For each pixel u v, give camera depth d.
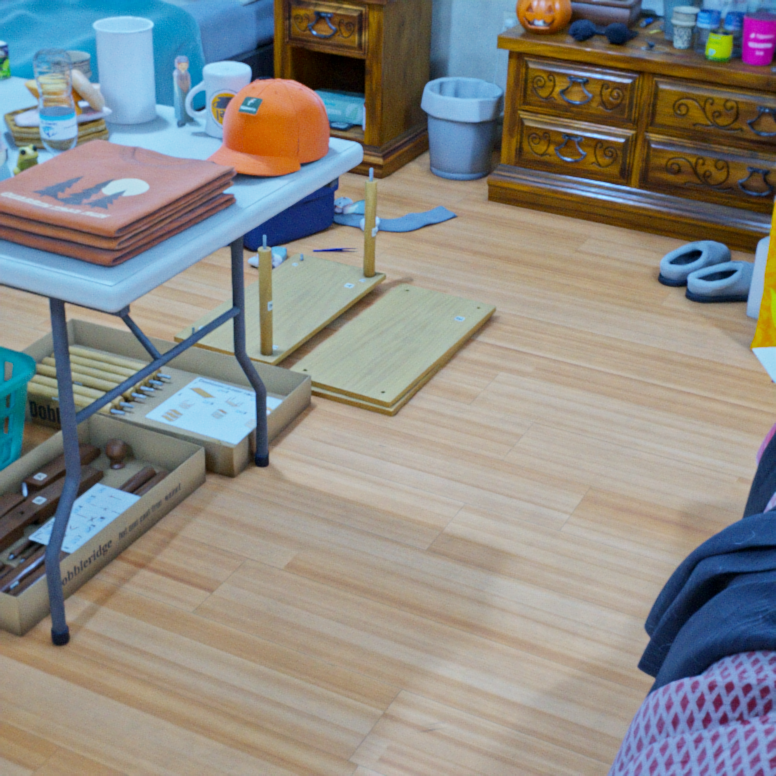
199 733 2.182
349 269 3.707
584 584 2.559
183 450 2.823
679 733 1.174
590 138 4.080
